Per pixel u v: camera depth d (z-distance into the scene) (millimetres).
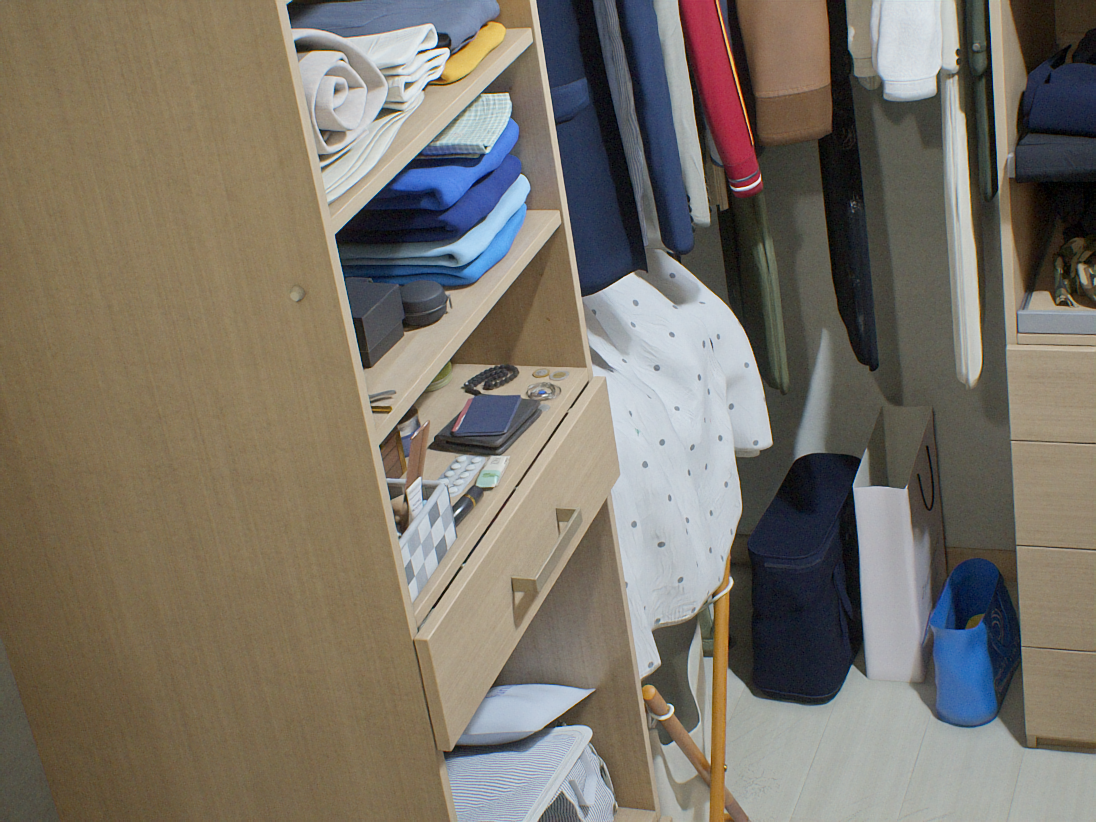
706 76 3065
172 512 2291
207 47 1984
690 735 3409
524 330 2748
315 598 2280
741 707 4087
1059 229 3731
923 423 4162
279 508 2235
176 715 2445
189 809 2517
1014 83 3344
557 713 2899
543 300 2715
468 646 2360
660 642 3528
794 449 4376
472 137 2496
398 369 2294
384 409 2201
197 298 2135
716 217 4174
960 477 4272
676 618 3224
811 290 4181
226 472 2236
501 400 2636
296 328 2110
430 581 2323
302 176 2018
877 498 3908
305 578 2271
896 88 3199
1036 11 3534
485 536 2433
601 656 2973
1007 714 3944
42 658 2477
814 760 3906
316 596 2278
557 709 2911
